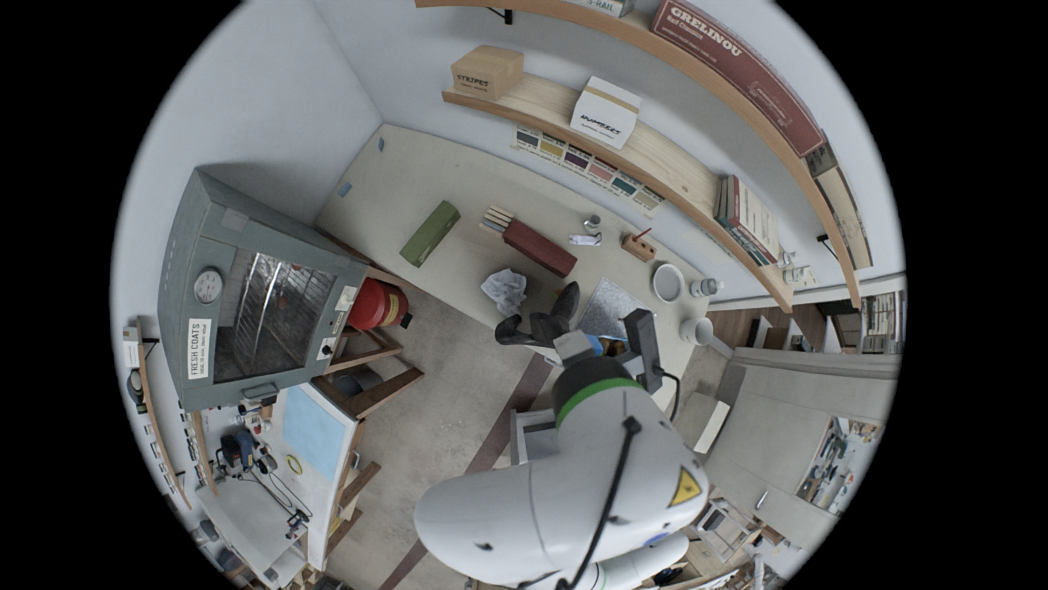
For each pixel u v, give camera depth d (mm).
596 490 114
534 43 341
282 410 676
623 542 89
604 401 185
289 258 425
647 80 311
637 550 247
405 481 1477
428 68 510
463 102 438
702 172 413
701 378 1530
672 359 808
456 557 103
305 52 309
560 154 710
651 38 144
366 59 483
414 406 1535
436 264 843
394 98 707
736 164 342
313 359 655
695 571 729
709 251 694
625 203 771
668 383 800
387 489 1466
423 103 702
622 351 717
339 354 1539
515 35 331
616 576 206
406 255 775
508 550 101
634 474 113
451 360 1562
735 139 290
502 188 866
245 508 366
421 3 174
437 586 1321
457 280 838
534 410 1530
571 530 100
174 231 169
